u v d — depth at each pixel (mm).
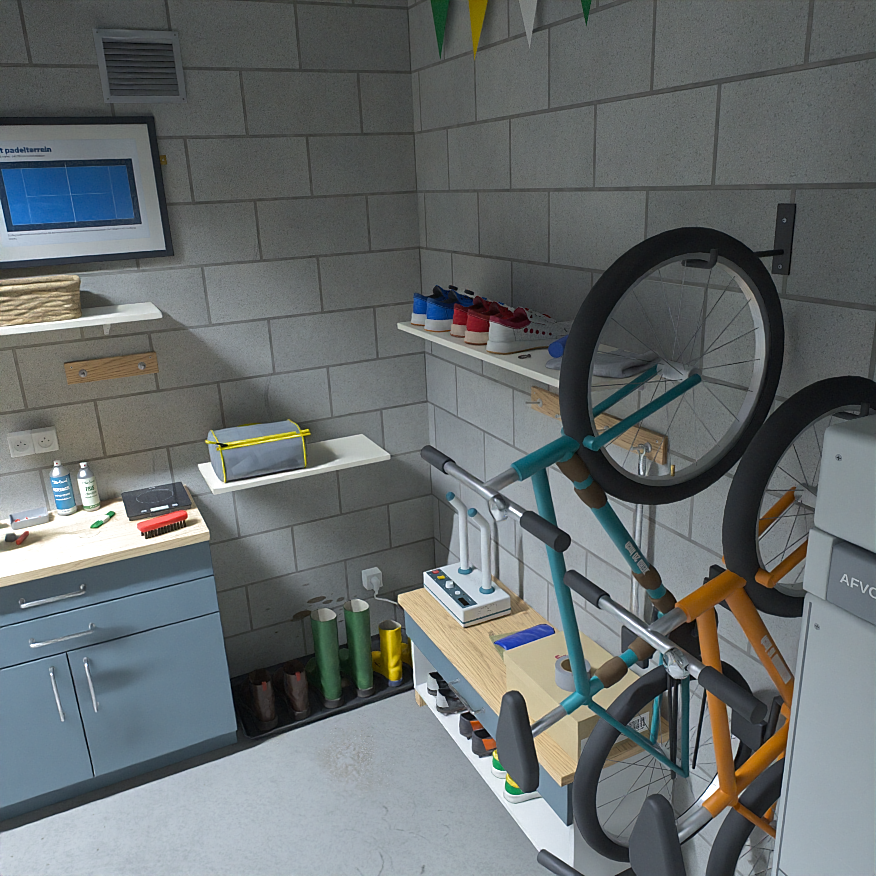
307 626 3124
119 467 2633
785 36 1381
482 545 2519
